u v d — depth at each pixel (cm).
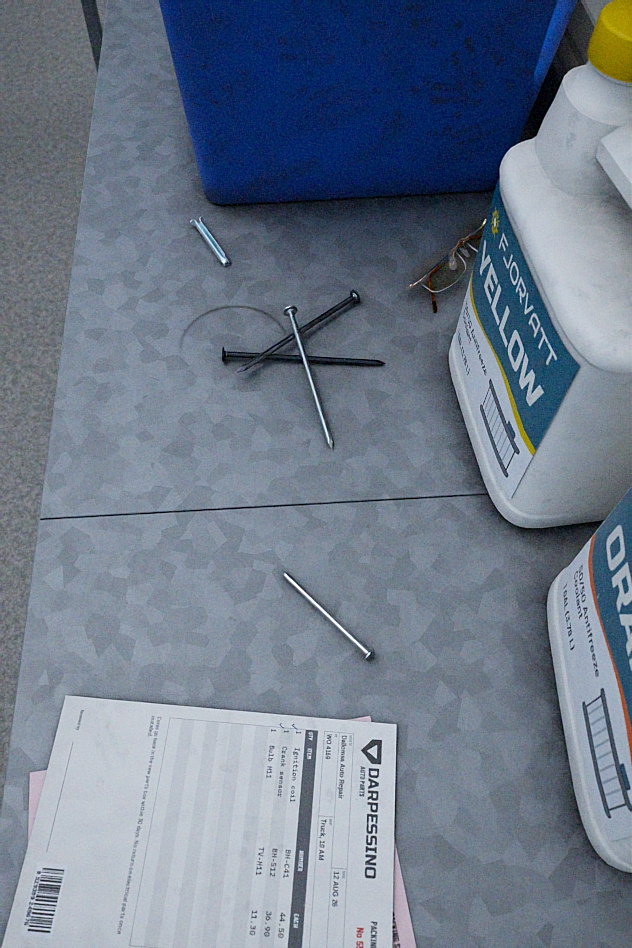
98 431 58.9
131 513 55.2
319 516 55.4
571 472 47.7
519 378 47.0
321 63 60.6
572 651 45.7
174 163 76.6
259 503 55.8
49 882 42.3
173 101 82.3
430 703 48.3
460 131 68.1
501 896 42.7
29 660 49.2
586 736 43.2
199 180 75.3
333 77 61.8
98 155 77.0
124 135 78.9
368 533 54.7
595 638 42.2
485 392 53.6
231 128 65.1
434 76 62.8
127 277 67.9
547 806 45.2
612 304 39.5
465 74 62.9
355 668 49.4
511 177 45.5
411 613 51.5
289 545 54.0
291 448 58.5
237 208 73.2
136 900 41.9
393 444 58.9
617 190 43.2
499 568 53.5
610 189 43.1
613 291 39.9
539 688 49.0
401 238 71.5
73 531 54.2
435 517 55.6
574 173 42.7
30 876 42.4
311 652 49.9
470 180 73.5
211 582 52.4
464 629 51.0
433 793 45.5
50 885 42.2
